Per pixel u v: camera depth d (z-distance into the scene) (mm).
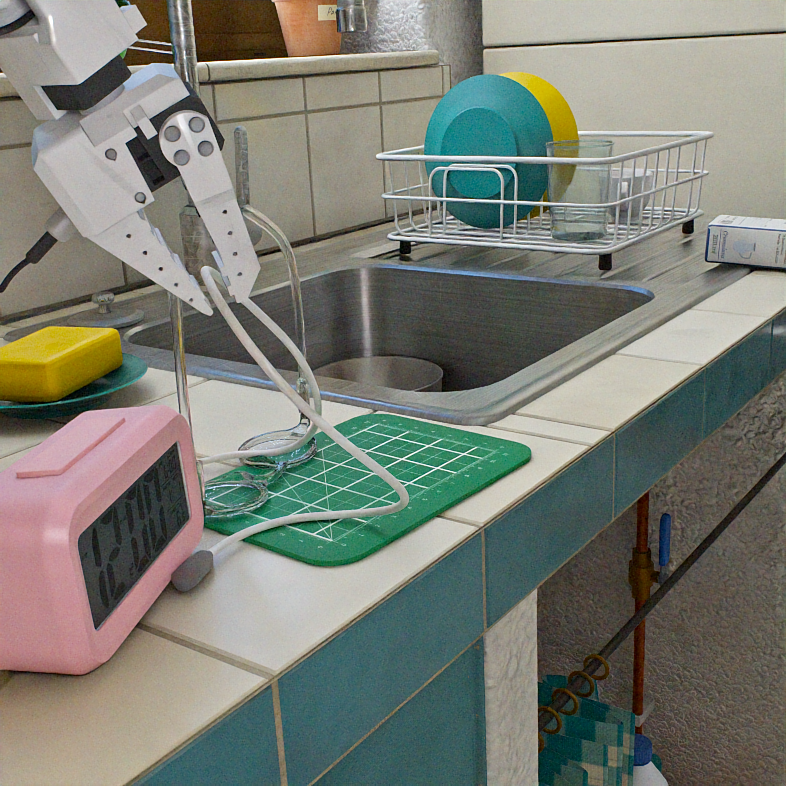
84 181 406
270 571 490
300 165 1306
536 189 1185
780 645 1425
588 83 1478
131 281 1116
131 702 395
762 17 1321
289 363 1115
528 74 1228
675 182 1188
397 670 477
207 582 482
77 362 724
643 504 1427
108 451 433
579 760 778
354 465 602
